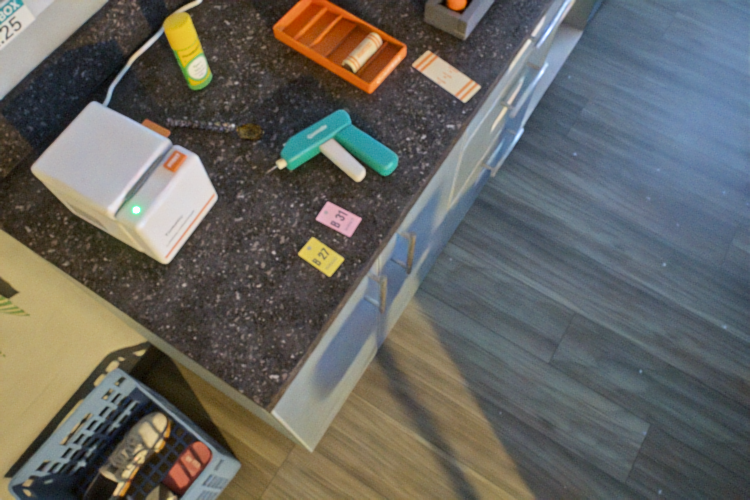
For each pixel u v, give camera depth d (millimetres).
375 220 866
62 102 920
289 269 836
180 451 1596
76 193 745
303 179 894
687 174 1936
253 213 871
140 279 830
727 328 1729
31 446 1357
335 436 1610
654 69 2109
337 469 1576
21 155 904
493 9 1029
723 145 1981
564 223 1866
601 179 1930
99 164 760
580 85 2082
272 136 925
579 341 1714
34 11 537
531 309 1753
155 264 839
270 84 966
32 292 1104
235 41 1002
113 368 1500
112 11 916
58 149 769
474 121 1160
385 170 878
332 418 1513
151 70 978
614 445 1599
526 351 1703
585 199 1900
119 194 743
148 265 839
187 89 962
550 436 1609
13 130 869
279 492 1554
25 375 1209
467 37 1004
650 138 1993
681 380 1669
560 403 1644
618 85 2081
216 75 973
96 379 1456
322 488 1558
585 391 1657
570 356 1697
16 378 1189
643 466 1578
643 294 1771
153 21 1000
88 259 843
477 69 977
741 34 2173
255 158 909
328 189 887
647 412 1634
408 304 1760
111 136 777
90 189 745
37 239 855
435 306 1758
